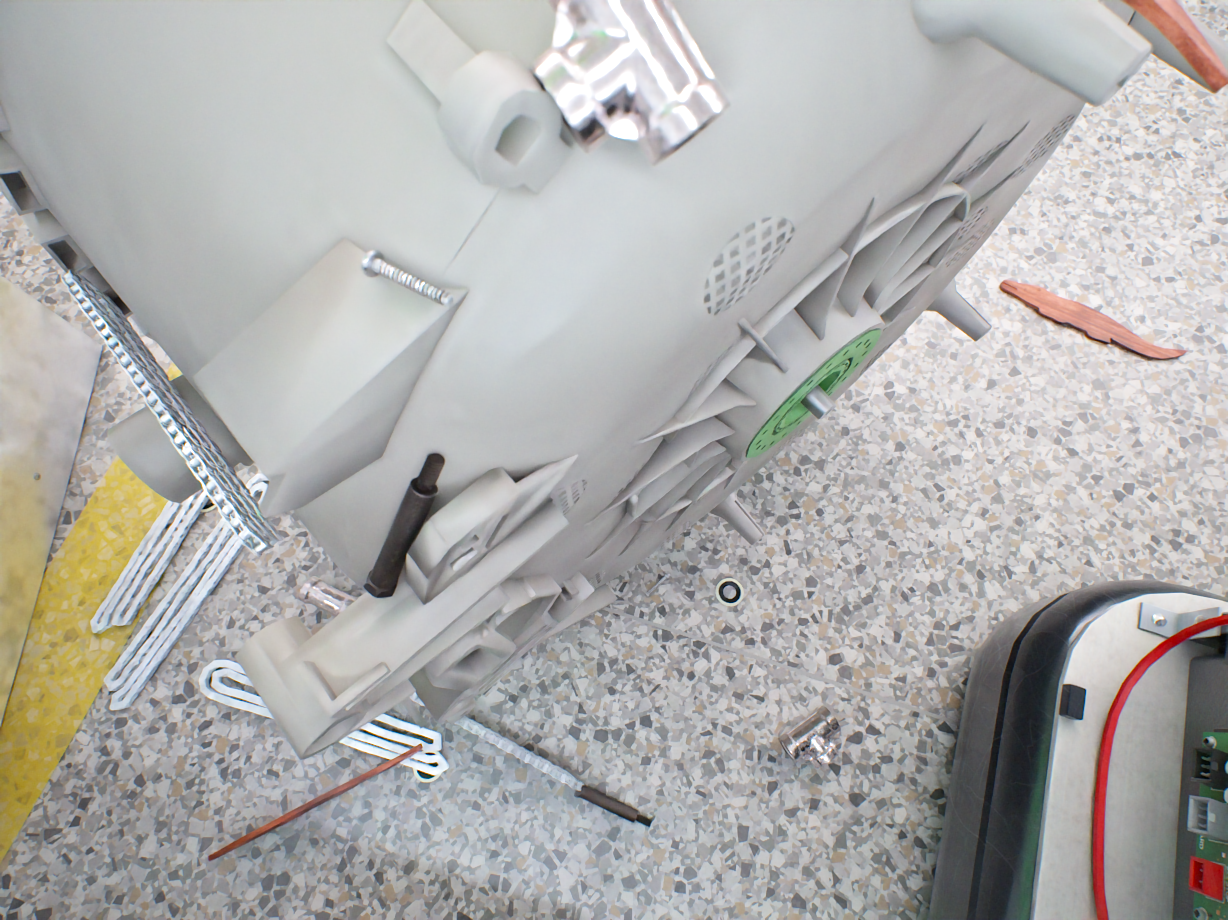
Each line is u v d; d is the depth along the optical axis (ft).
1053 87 1.014
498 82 0.528
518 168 0.585
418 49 0.627
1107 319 2.347
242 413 0.687
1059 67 0.616
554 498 0.888
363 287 0.685
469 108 0.535
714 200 0.656
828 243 0.865
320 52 0.684
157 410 1.092
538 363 0.706
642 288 0.684
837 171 0.712
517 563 0.876
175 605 2.077
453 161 0.640
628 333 0.714
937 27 0.655
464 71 0.534
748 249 0.714
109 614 2.068
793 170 0.678
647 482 1.159
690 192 0.644
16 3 0.903
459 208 0.645
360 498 0.850
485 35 0.620
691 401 1.015
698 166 0.634
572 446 0.811
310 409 0.673
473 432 0.755
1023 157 1.222
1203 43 0.709
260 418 0.682
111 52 0.823
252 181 0.751
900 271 1.291
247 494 1.097
